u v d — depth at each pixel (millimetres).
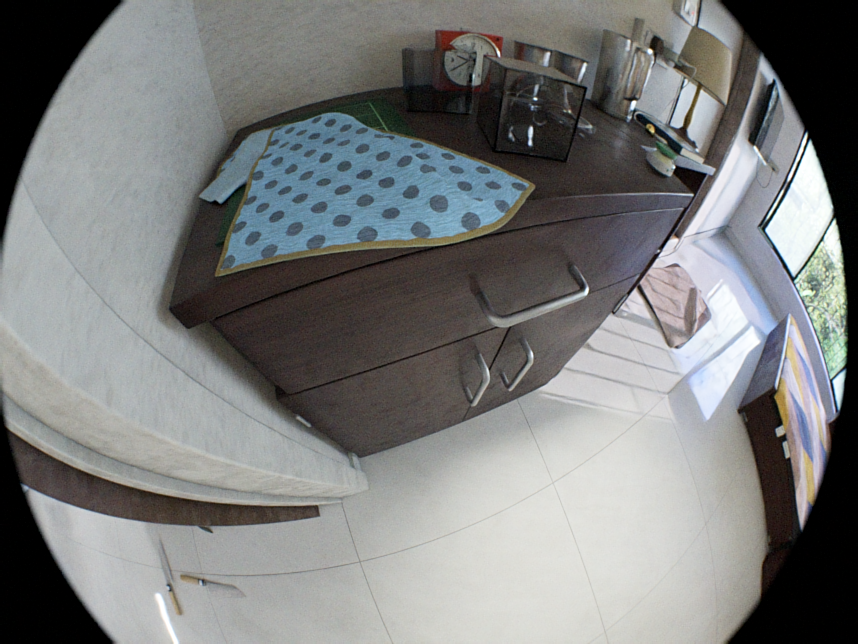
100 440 76
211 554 542
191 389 143
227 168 217
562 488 691
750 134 456
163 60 104
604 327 971
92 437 71
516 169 202
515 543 620
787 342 580
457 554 613
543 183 193
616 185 206
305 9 199
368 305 215
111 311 79
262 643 403
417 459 753
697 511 552
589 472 707
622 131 319
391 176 182
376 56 295
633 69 265
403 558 608
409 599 544
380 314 229
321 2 198
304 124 228
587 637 410
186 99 169
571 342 526
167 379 120
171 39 101
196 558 519
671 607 368
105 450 86
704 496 574
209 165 244
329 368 269
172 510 189
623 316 998
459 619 507
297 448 311
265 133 227
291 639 435
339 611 512
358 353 266
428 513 675
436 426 668
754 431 597
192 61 159
